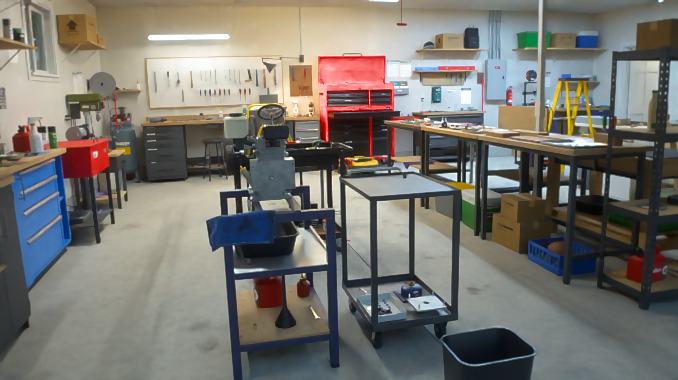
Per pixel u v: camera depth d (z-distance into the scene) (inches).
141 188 288.19
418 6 339.25
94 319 117.54
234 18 320.61
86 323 115.44
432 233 182.34
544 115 174.87
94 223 178.47
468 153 369.95
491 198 179.35
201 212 224.79
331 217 90.02
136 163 308.95
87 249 173.18
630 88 360.87
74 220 181.74
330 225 90.23
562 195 239.37
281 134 93.24
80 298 130.21
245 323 98.21
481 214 172.44
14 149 153.77
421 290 111.69
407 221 200.02
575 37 364.27
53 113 210.05
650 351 95.80
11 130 164.21
